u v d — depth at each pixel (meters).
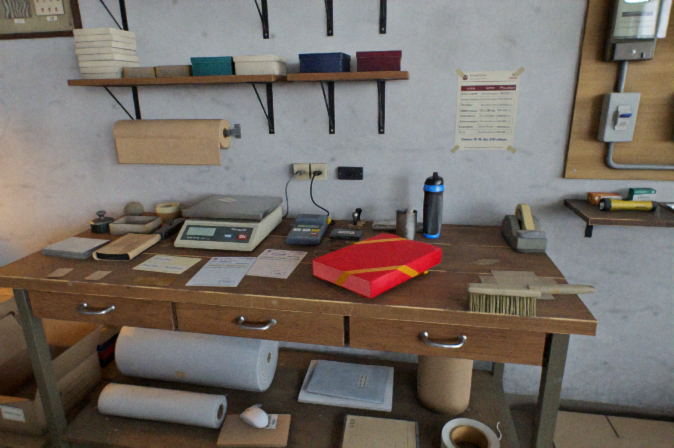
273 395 1.666
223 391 1.694
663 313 1.636
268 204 1.586
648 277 1.609
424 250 1.219
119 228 1.606
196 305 1.222
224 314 1.213
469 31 1.489
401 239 1.319
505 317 1.005
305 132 1.702
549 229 1.628
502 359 1.088
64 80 1.840
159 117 1.804
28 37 1.791
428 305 1.051
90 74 1.596
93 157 1.921
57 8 1.735
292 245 1.476
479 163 1.608
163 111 1.793
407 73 1.333
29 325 1.368
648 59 1.350
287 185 1.653
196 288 1.165
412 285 1.159
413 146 1.637
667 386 1.715
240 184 1.820
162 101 1.781
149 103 1.795
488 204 1.645
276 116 1.706
